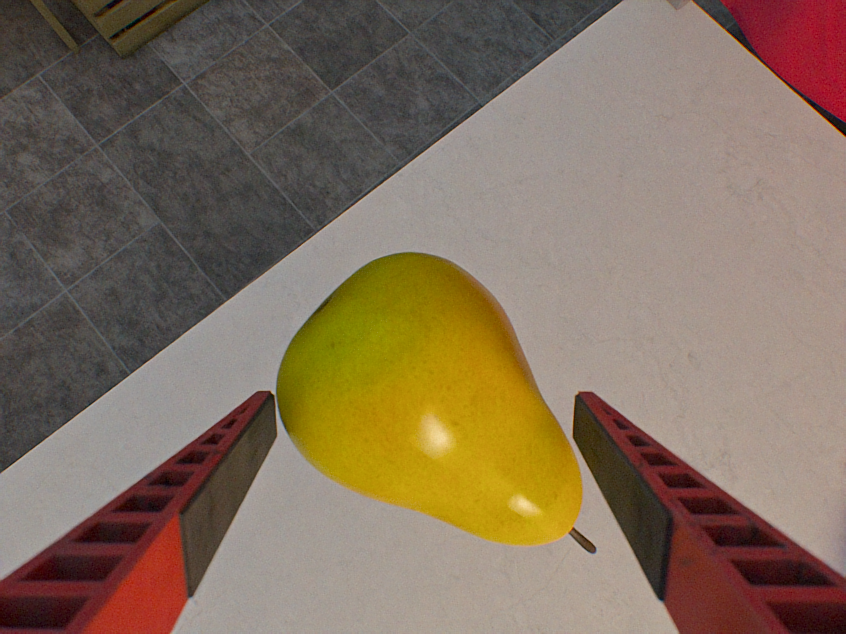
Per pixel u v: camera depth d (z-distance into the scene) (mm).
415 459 136
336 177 1408
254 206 1390
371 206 500
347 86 1466
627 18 545
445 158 511
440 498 147
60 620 81
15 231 1373
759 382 465
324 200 1394
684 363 469
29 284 1343
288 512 441
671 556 100
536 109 522
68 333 1316
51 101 1454
